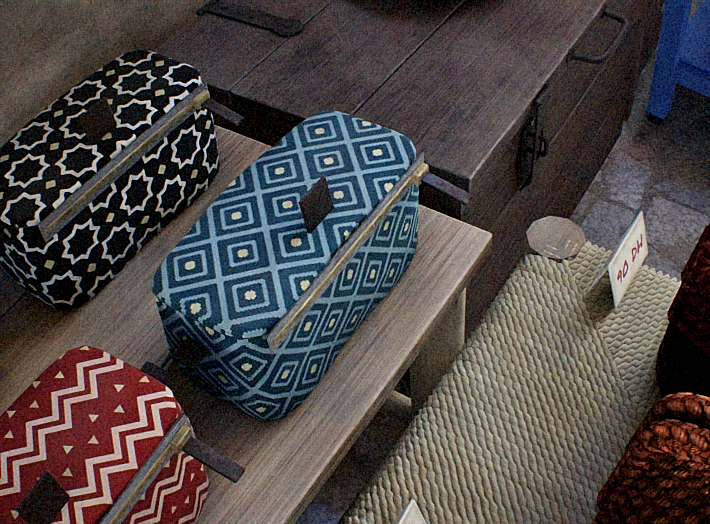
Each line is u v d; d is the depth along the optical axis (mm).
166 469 529
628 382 651
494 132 884
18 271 698
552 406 641
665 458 441
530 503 588
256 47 1010
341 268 613
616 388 645
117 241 728
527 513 584
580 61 1078
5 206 651
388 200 638
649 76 1606
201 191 800
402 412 965
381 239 660
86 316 720
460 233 755
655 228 1350
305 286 581
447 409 645
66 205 656
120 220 719
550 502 587
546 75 943
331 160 655
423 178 656
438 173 862
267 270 588
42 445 506
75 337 706
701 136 1487
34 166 677
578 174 1289
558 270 723
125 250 743
